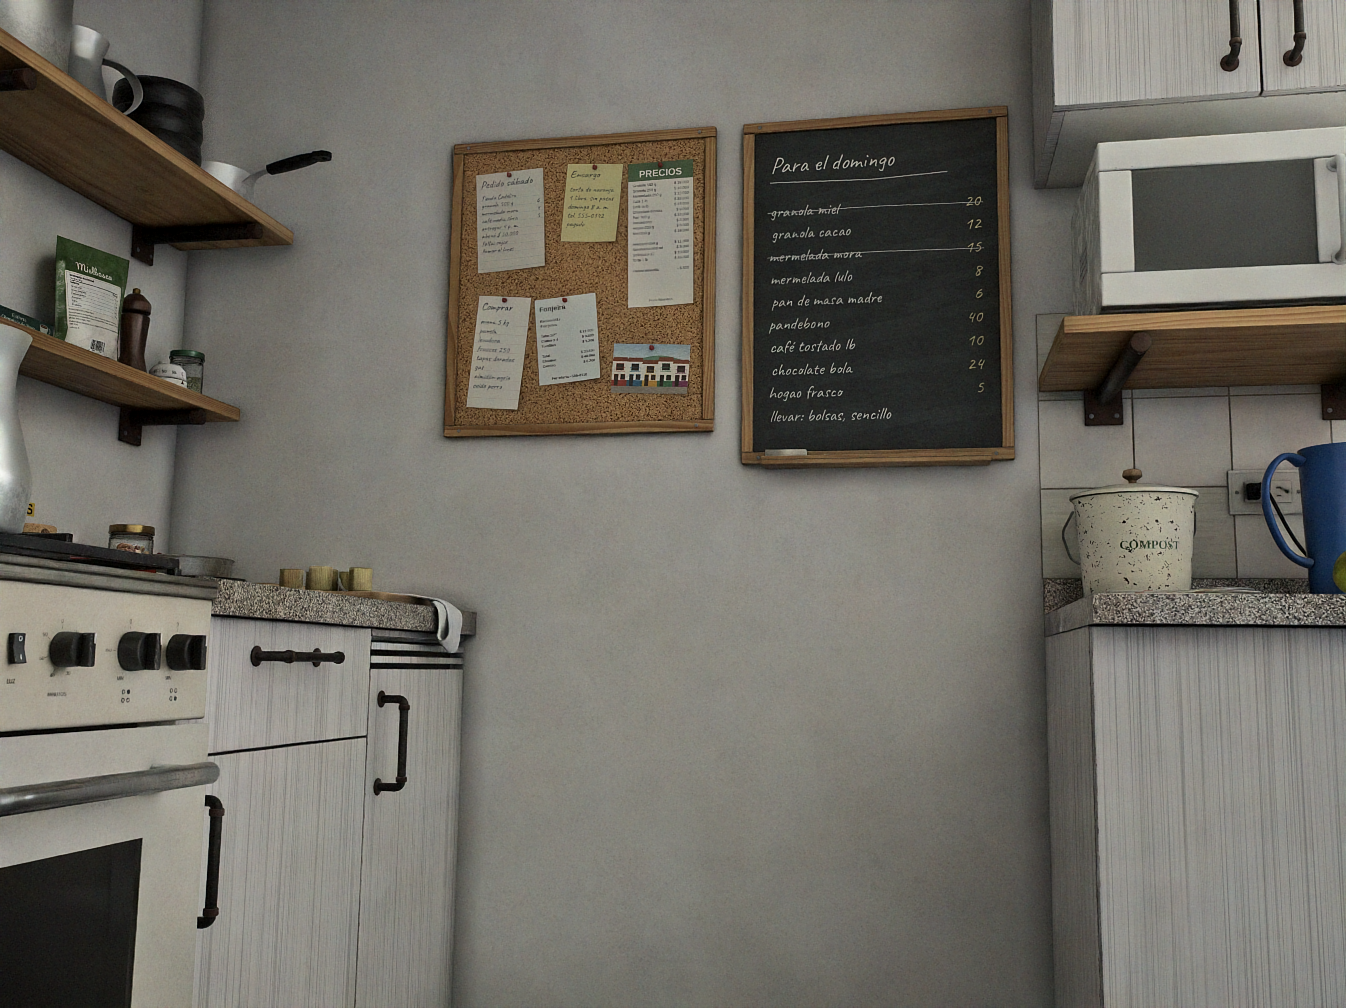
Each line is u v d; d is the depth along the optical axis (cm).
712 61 233.3
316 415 239.8
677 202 229.8
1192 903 146.7
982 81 222.9
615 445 227.5
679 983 213.1
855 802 211.3
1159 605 147.8
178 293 246.3
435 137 242.4
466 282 236.0
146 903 124.7
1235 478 205.4
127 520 229.7
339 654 169.2
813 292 222.7
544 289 232.7
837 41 229.1
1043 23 199.9
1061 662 184.4
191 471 243.4
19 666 108.4
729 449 223.3
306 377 241.2
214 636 147.3
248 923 154.0
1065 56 187.2
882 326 219.5
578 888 218.4
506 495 230.3
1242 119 190.0
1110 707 151.2
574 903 218.2
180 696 131.8
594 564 225.4
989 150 219.9
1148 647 151.2
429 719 211.2
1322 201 173.1
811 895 210.7
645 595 222.8
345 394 239.1
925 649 212.2
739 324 225.9
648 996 213.8
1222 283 174.2
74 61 196.5
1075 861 170.7
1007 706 208.5
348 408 238.6
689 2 235.8
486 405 231.9
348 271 242.4
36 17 173.9
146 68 237.1
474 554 230.0
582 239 232.5
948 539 213.8
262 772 157.6
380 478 235.5
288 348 242.7
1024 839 205.3
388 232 241.8
